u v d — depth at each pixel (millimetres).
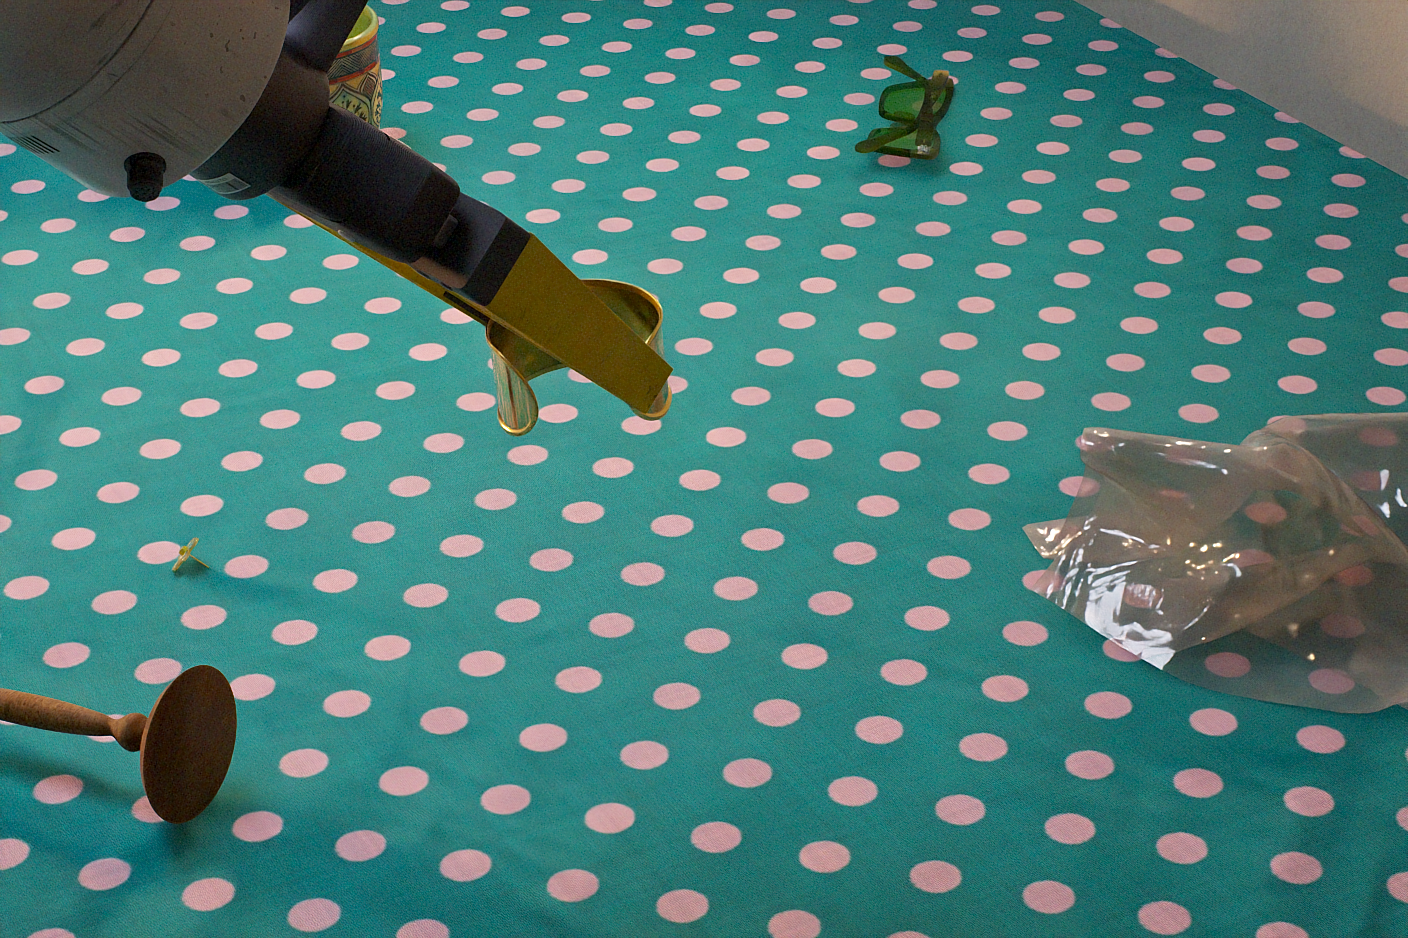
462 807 1032
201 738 1023
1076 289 1409
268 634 1136
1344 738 1065
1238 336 1361
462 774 1050
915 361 1341
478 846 1011
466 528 1208
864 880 992
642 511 1220
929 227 1475
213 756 1033
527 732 1074
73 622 1145
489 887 991
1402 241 1455
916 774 1048
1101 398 1307
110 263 1446
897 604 1152
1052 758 1056
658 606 1152
